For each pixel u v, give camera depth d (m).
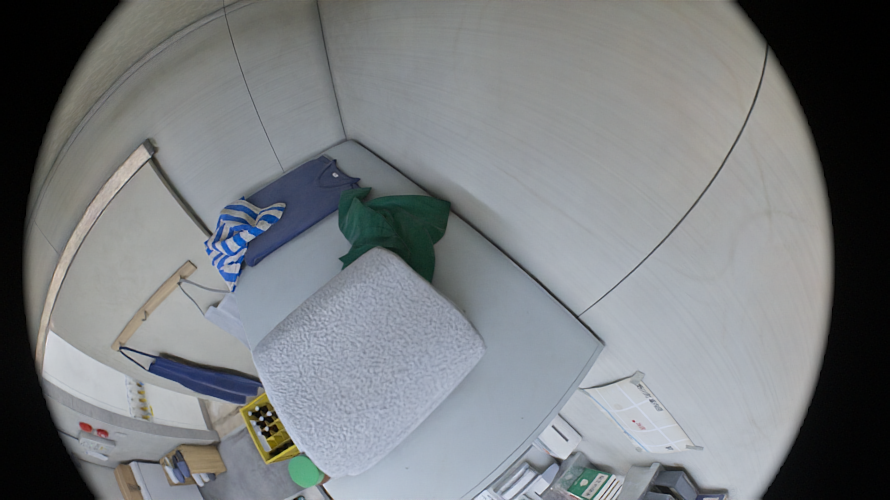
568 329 0.366
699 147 0.109
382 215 0.492
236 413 1.650
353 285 0.231
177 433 0.975
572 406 0.565
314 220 0.496
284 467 1.431
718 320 0.147
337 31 0.406
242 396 1.220
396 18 0.277
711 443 0.150
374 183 0.579
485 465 0.260
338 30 0.400
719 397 0.147
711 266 0.144
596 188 0.240
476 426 0.294
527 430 0.284
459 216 0.526
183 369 0.709
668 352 0.235
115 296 0.347
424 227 0.461
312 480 0.182
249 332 0.368
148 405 0.837
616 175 0.208
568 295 0.381
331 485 0.240
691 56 0.061
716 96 0.064
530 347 0.354
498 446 0.275
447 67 0.293
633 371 0.315
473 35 0.223
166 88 0.248
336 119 0.709
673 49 0.072
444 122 0.381
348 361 0.194
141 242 0.391
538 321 0.378
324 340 0.201
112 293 0.333
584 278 0.332
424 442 0.283
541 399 0.308
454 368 0.200
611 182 0.219
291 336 0.201
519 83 0.232
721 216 0.115
